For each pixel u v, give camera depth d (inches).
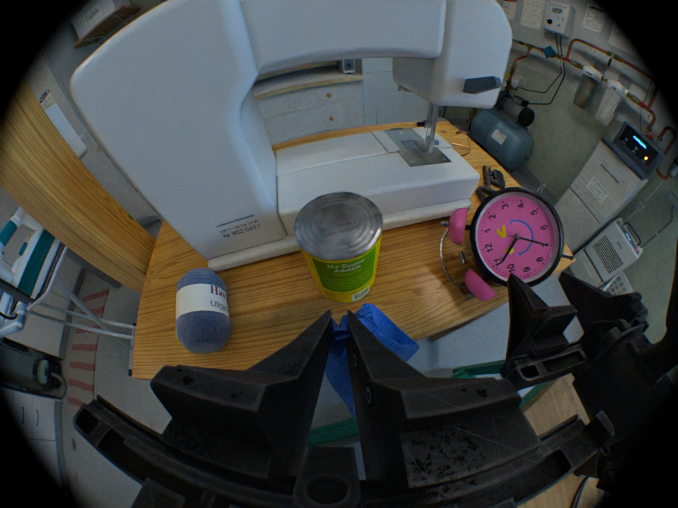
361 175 9.52
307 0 2.79
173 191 5.96
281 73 40.76
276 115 44.47
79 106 2.14
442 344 33.14
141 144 4.16
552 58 23.67
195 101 3.93
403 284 9.64
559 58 20.59
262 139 8.32
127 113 3.22
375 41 4.03
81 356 32.68
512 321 4.73
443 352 32.35
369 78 44.84
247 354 8.44
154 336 8.99
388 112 54.80
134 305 42.42
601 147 17.03
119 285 45.37
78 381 27.89
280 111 43.84
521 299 4.79
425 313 8.78
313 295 9.78
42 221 4.71
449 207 10.50
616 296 2.79
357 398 2.74
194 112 4.17
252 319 9.35
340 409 29.21
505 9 25.16
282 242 10.14
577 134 29.26
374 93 48.94
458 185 9.46
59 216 5.34
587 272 28.89
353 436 21.98
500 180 12.66
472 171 9.31
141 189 5.34
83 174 6.61
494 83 4.08
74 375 28.64
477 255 7.82
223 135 5.07
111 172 37.68
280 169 10.47
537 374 2.66
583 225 26.57
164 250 12.45
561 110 30.87
